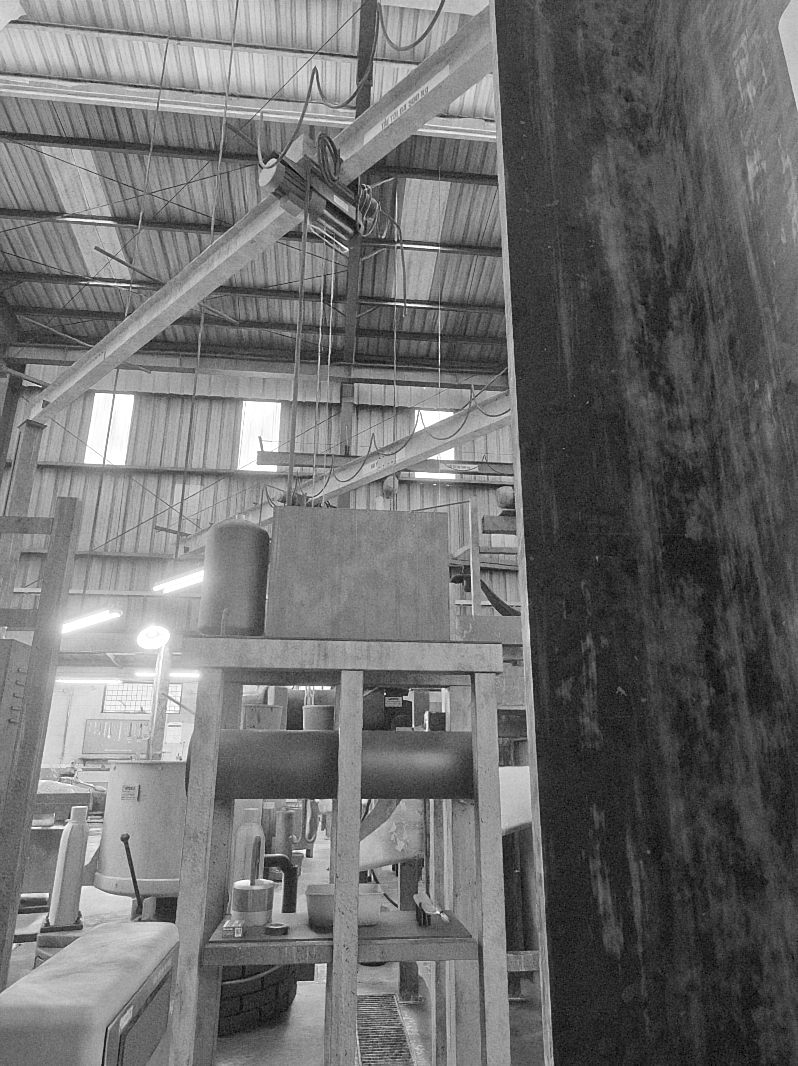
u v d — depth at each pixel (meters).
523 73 0.414
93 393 12.759
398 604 2.049
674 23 0.395
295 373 3.326
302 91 9.884
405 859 2.537
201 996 1.910
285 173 3.671
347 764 1.808
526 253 0.372
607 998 0.264
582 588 0.315
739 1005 0.268
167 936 0.597
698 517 0.333
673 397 0.353
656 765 0.293
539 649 0.304
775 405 0.292
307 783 1.896
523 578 0.319
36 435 6.898
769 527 0.293
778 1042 0.265
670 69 0.398
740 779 0.295
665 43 0.406
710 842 0.286
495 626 2.415
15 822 1.549
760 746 0.293
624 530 0.326
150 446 12.583
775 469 0.290
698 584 0.322
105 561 11.841
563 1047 0.257
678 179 0.384
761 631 0.296
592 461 0.336
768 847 0.286
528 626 0.308
